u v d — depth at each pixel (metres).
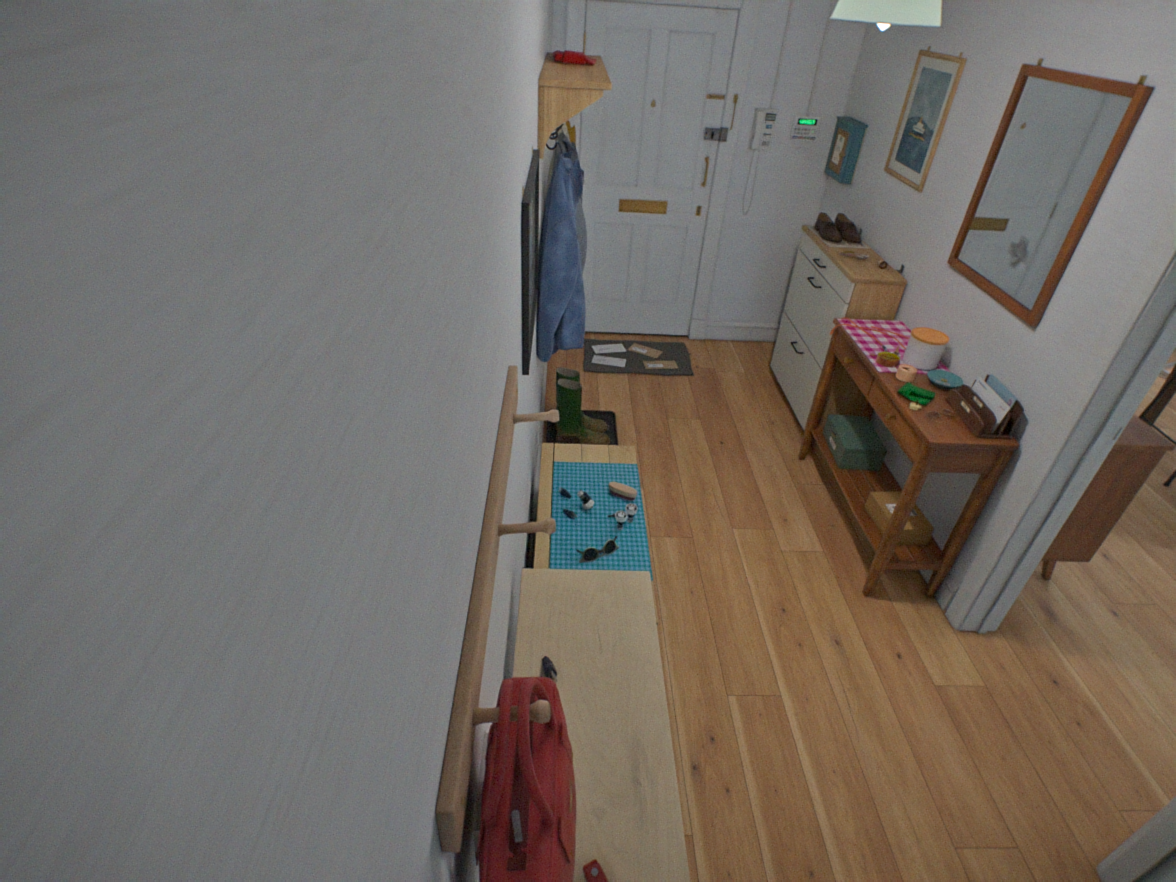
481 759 0.969
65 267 0.128
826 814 2.015
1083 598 2.825
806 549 2.976
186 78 0.167
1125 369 1.949
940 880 1.881
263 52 0.209
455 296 0.601
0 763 0.117
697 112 3.875
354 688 0.328
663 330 4.681
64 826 0.133
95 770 0.142
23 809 0.122
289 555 0.242
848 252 3.341
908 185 3.138
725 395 4.069
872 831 1.981
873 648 2.542
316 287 0.260
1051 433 2.155
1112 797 2.110
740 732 2.222
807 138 3.939
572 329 2.593
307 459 0.256
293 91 0.232
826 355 3.214
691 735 2.202
